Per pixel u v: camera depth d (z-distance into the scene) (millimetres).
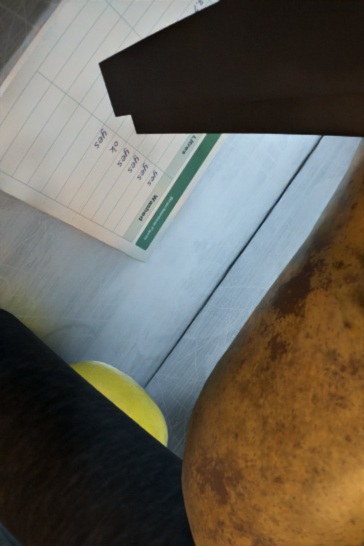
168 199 321
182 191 327
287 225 422
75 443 200
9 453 200
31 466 196
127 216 301
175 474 199
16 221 250
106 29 224
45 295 290
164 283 371
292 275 50
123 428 213
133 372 401
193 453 52
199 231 371
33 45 204
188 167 319
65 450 197
